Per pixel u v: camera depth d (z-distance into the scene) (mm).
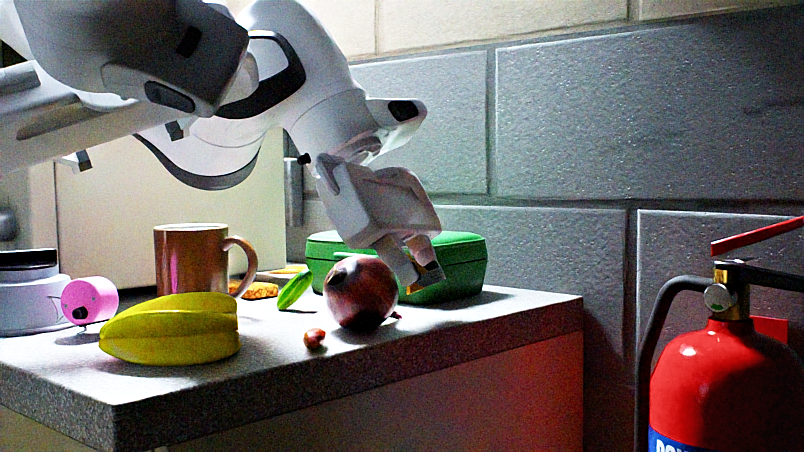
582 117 1009
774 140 859
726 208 899
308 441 715
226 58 523
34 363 708
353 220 733
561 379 995
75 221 978
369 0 1237
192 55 513
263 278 1206
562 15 1018
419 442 818
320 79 817
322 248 1050
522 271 1085
